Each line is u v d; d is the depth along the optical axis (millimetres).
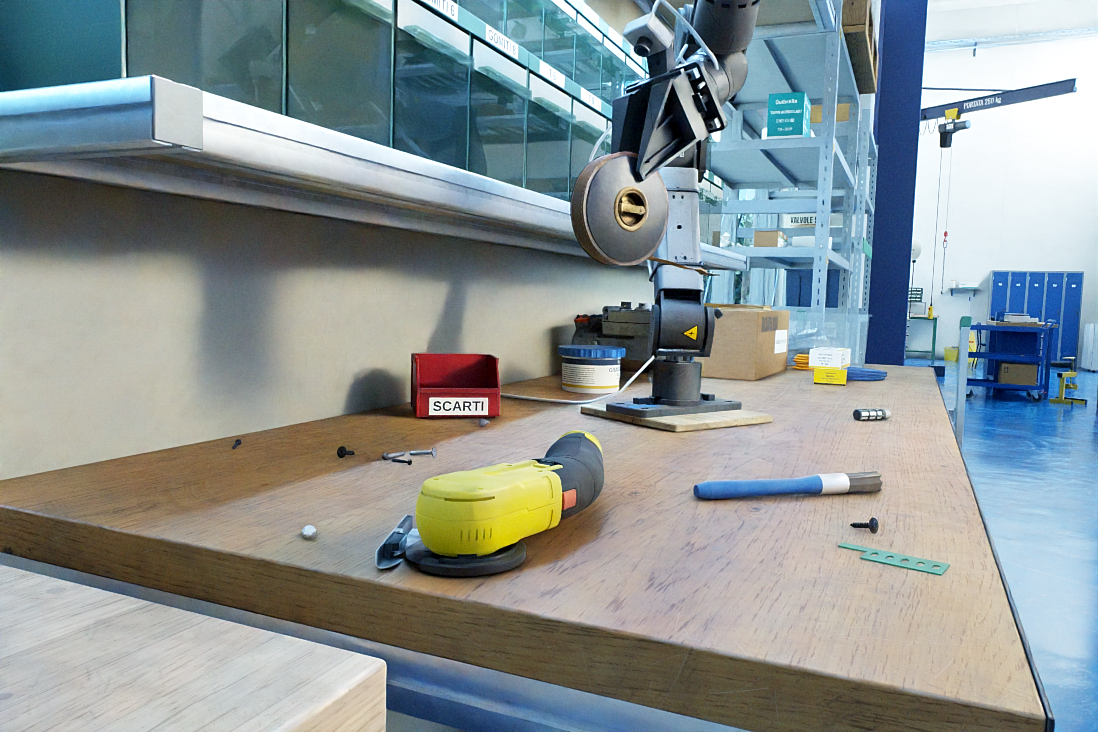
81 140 525
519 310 1516
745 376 1648
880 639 389
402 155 745
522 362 1541
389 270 1133
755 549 524
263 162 588
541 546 517
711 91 805
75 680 325
